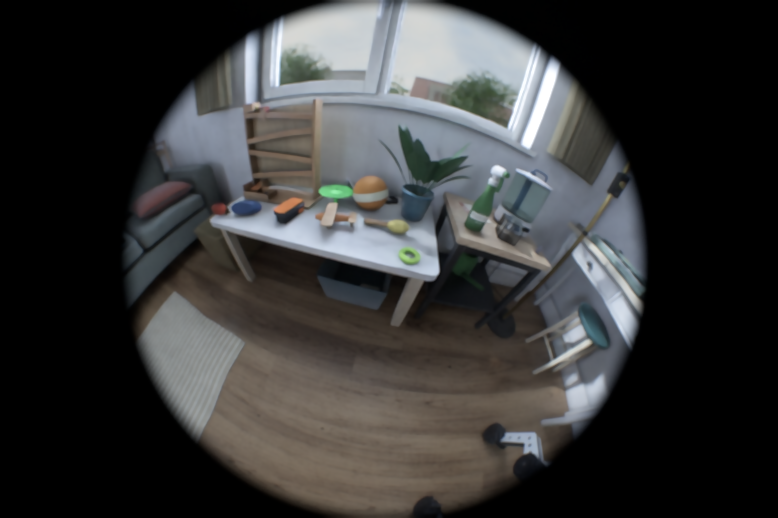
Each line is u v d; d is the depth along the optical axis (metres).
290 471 0.288
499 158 0.652
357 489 0.286
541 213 0.763
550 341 0.832
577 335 0.647
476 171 0.728
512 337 0.851
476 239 0.498
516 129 0.606
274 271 0.945
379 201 0.662
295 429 0.417
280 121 0.515
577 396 0.458
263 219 0.580
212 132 0.682
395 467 0.366
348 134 0.715
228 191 1.027
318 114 0.479
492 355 0.761
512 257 0.499
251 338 0.634
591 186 0.537
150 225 0.449
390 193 0.905
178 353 0.425
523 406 0.536
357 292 0.782
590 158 0.385
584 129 0.324
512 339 0.840
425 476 0.338
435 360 0.729
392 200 0.804
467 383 0.648
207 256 0.895
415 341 0.793
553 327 0.659
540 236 0.859
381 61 0.507
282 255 1.050
